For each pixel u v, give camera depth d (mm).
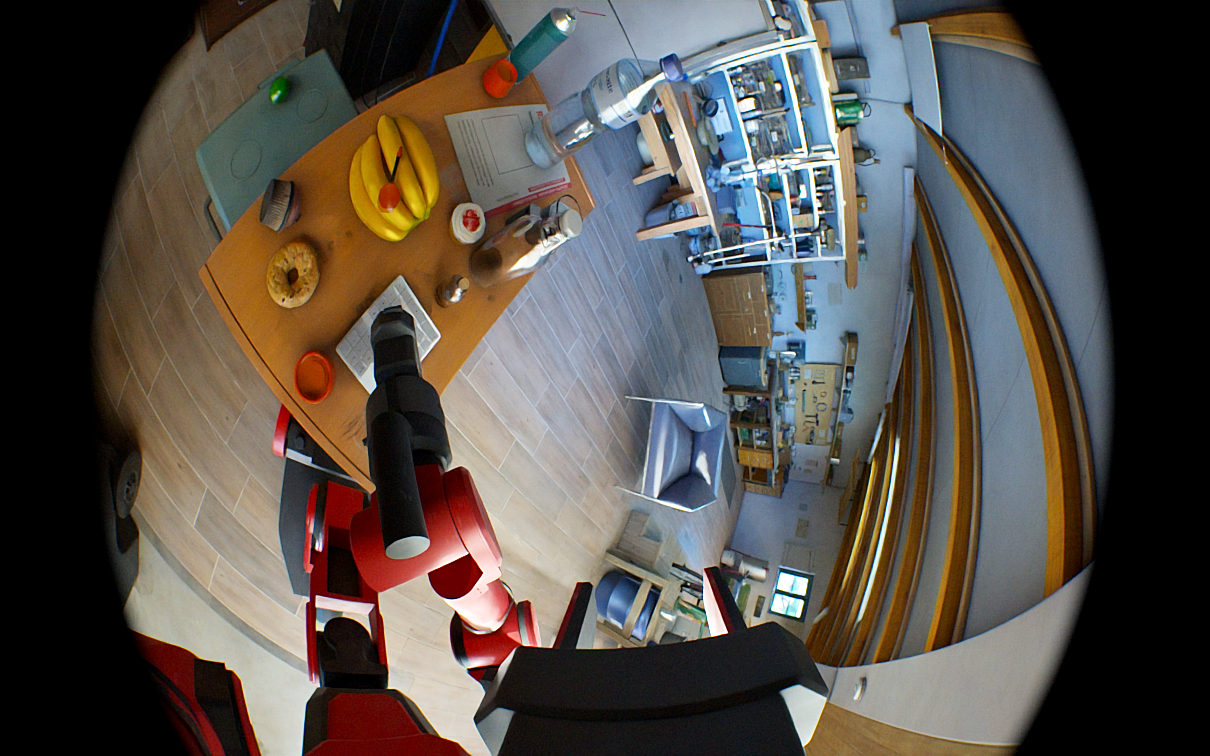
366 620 962
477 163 492
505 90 476
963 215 723
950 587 449
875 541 2012
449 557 209
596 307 2205
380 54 643
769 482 5901
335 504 515
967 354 752
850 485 4082
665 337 3067
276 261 230
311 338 303
